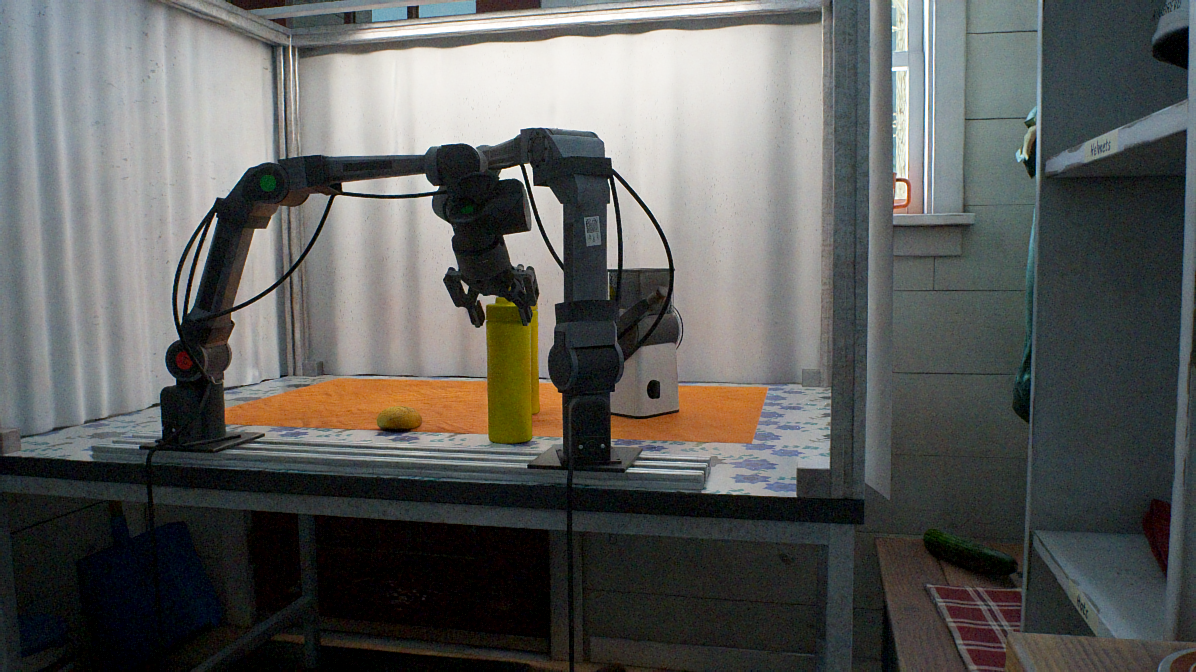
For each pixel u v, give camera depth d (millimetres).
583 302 1162
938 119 2080
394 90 2207
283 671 2341
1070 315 864
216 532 2665
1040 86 856
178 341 1290
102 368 1684
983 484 2143
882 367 1078
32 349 1513
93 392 1667
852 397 1069
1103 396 863
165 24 1850
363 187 2259
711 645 2336
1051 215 860
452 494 1186
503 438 1414
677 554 2337
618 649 2387
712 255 2073
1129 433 860
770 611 2292
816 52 1980
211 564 2679
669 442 1416
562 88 2105
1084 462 872
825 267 1957
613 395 1657
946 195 2091
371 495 1213
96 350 1667
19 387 1502
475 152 1244
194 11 1877
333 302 2278
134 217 1775
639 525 1143
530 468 1161
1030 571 892
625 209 2107
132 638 2358
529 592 2446
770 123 2009
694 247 2079
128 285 1742
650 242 2095
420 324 2231
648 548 2354
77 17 1606
